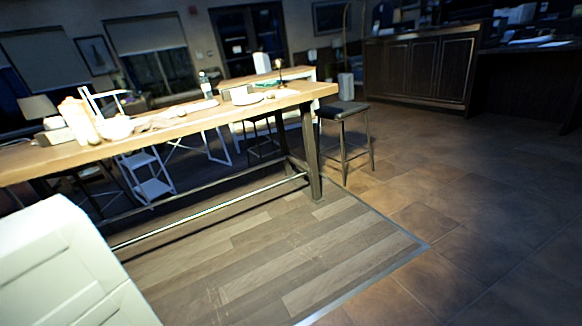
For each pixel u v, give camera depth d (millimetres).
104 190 2855
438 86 3131
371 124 3331
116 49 4640
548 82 2421
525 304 1035
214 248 1664
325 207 1862
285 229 1715
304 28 6006
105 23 4423
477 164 2036
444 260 1287
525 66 2537
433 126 2909
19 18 3914
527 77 2551
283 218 1829
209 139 3987
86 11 4222
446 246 1363
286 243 1592
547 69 2397
